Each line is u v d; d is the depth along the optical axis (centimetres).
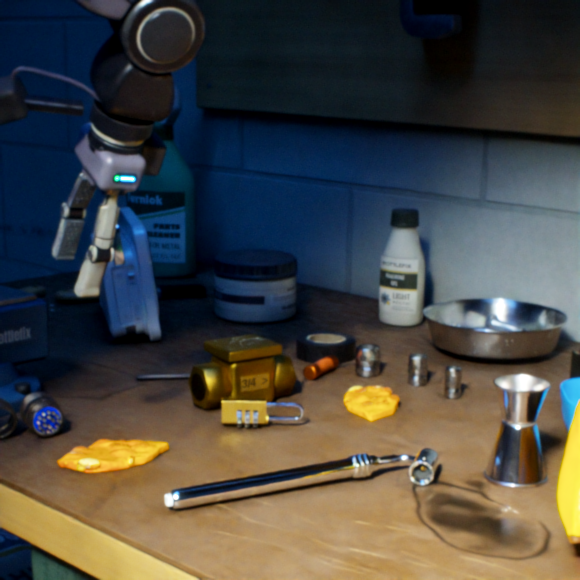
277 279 141.3
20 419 107.9
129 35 79.9
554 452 100.0
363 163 153.0
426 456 93.0
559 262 135.2
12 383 111.7
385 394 113.1
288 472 90.6
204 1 165.1
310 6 151.5
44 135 201.8
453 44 137.2
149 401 113.2
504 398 91.6
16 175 210.2
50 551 91.0
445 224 145.6
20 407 104.5
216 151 172.2
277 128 162.7
